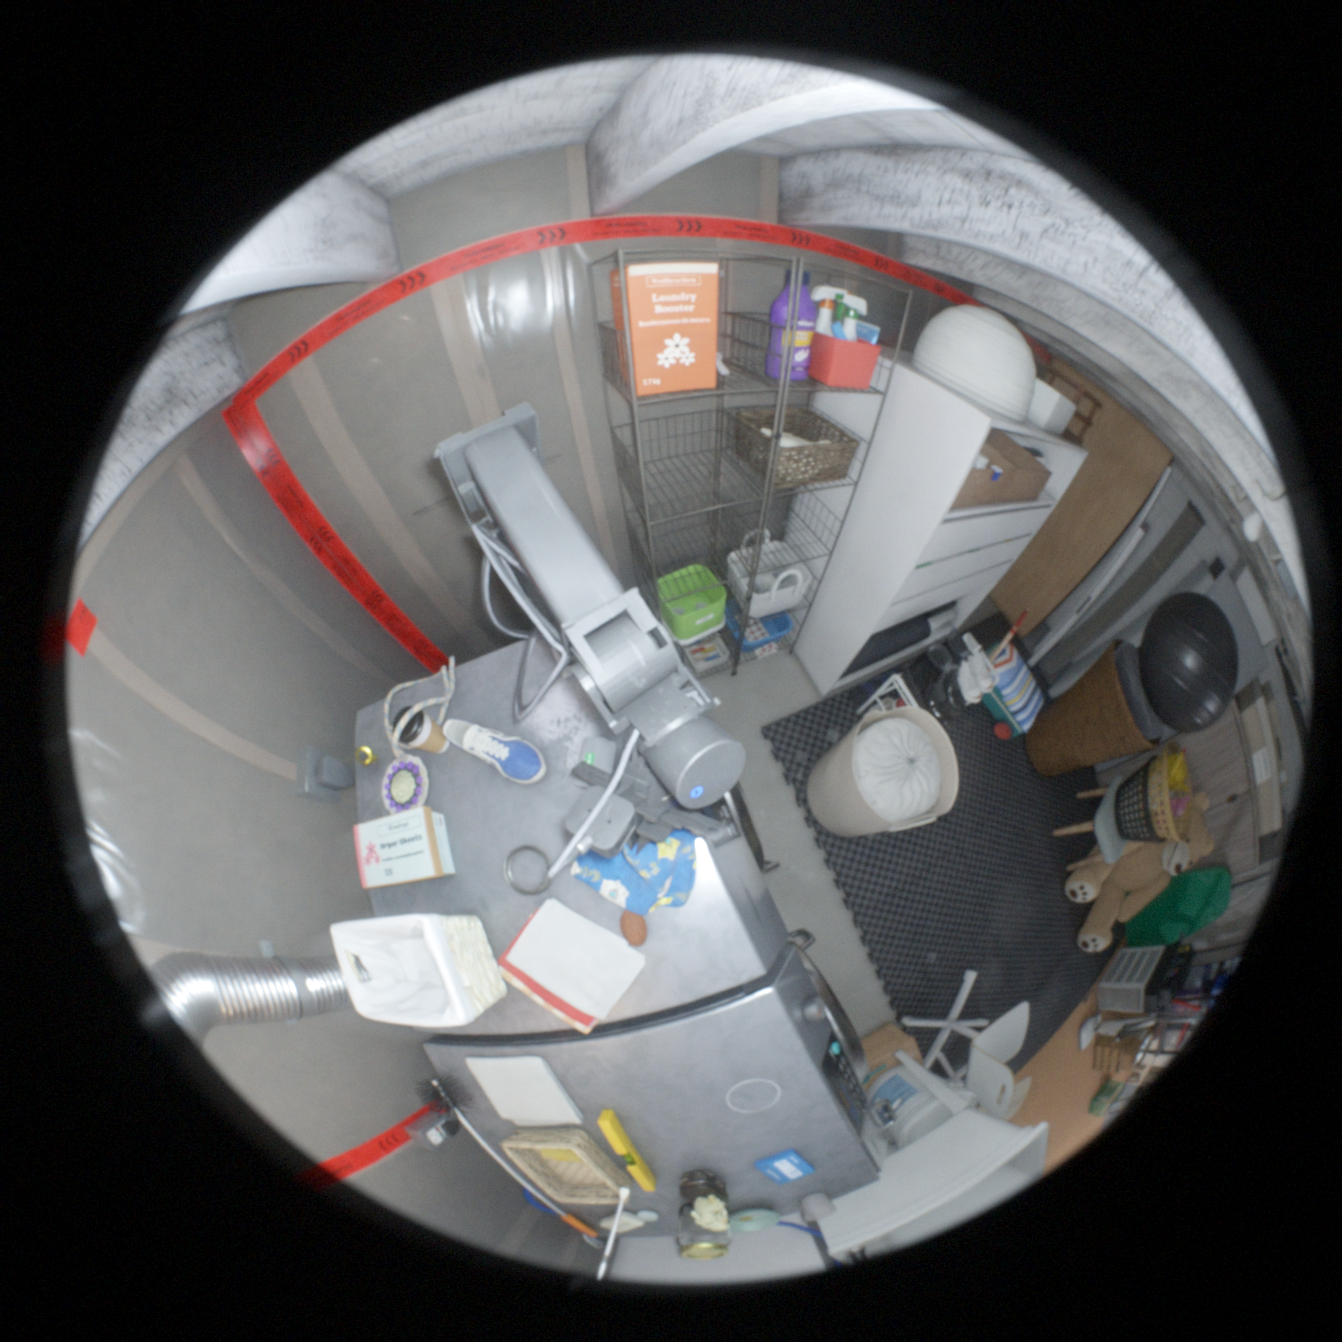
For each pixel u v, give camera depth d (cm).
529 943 38.0
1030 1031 58.5
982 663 120.2
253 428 25.4
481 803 50.5
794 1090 26.6
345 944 25.6
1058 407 45.1
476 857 46.1
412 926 28.8
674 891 43.0
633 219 32.3
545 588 24.0
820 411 88.1
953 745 148.4
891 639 154.0
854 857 127.5
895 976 98.7
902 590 98.1
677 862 46.6
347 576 75.0
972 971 90.3
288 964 15.5
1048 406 46.4
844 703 161.3
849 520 103.8
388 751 54.0
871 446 80.3
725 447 98.1
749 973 38.5
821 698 165.4
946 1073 61.8
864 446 82.7
